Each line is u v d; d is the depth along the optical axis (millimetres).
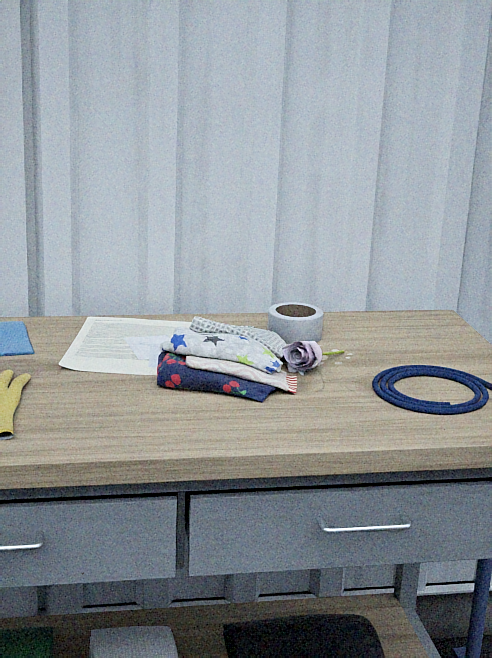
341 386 1747
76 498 1763
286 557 1600
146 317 2034
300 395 1704
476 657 2353
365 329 2021
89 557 1541
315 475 1526
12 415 1561
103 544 1538
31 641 2013
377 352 1905
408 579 2275
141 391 1692
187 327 1988
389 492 1592
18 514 1498
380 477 1598
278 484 1572
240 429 1572
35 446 1491
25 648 1994
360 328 2025
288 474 1517
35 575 1536
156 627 2093
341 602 2278
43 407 1618
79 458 1461
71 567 1542
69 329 1953
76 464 1454
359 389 1738
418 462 1548
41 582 1542
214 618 2204
